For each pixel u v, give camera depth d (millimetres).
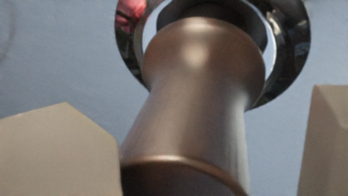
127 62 240
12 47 253
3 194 105
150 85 211
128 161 158
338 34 230
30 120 133
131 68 241
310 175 153
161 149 156
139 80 244
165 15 219
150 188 160
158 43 206
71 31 245
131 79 254
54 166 113
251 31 217
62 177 109
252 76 205
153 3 219
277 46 220
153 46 207
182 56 198
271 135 259
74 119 131
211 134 165
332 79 241
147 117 174
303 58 229
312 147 151
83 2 238
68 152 118
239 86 197
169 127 165
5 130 129
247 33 218
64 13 242
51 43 250
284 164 266
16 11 244
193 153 156
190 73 189
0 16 246
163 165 155
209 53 197
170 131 163
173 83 186
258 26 216
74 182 107
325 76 241
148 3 220
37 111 137
